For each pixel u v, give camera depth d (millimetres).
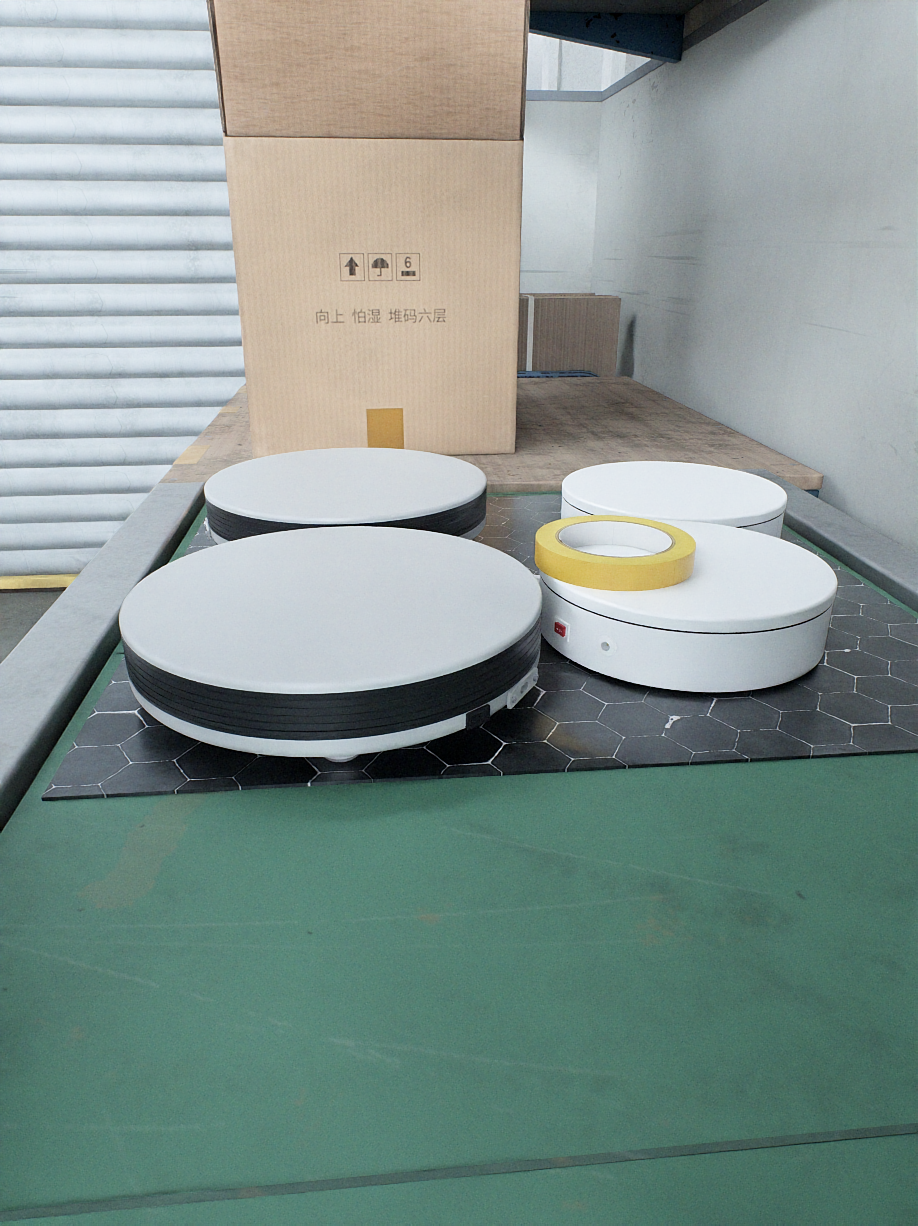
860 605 661
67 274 2045
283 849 398
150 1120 274
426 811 424
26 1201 251
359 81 959
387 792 439
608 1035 304
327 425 1109
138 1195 253
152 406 2191
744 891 372
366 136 985
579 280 2209
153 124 1942
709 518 694
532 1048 299
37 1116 276
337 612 502
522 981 326
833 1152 265
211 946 342
